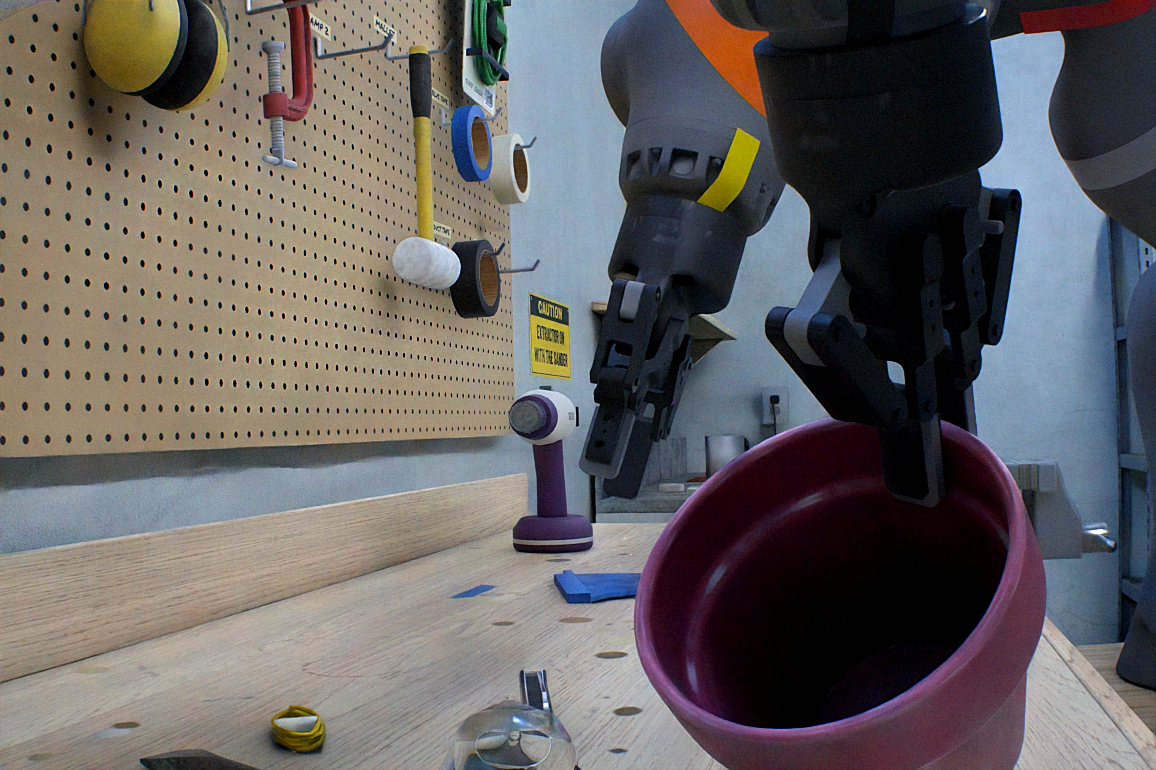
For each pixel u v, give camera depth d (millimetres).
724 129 642
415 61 1408
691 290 656
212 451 1070
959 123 323
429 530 1532
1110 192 952
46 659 777
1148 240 963
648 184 663
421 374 1537
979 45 320
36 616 770
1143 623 1019
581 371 2528
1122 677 1037
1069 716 586
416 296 1527
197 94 877
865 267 344
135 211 915
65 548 808
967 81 320
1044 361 3535
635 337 604
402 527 1442
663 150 649
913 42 310
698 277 642
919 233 352
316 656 843
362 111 1368
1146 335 1035
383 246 1424
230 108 1066
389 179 1447
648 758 563
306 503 1255
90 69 852
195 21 865
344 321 1308
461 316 1602
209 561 1002
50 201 807
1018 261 3560
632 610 1029
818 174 340
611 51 731
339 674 779
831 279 346
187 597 964
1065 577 3506
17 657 746
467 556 1503
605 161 2853
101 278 869
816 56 320
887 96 317
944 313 387
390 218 1447
